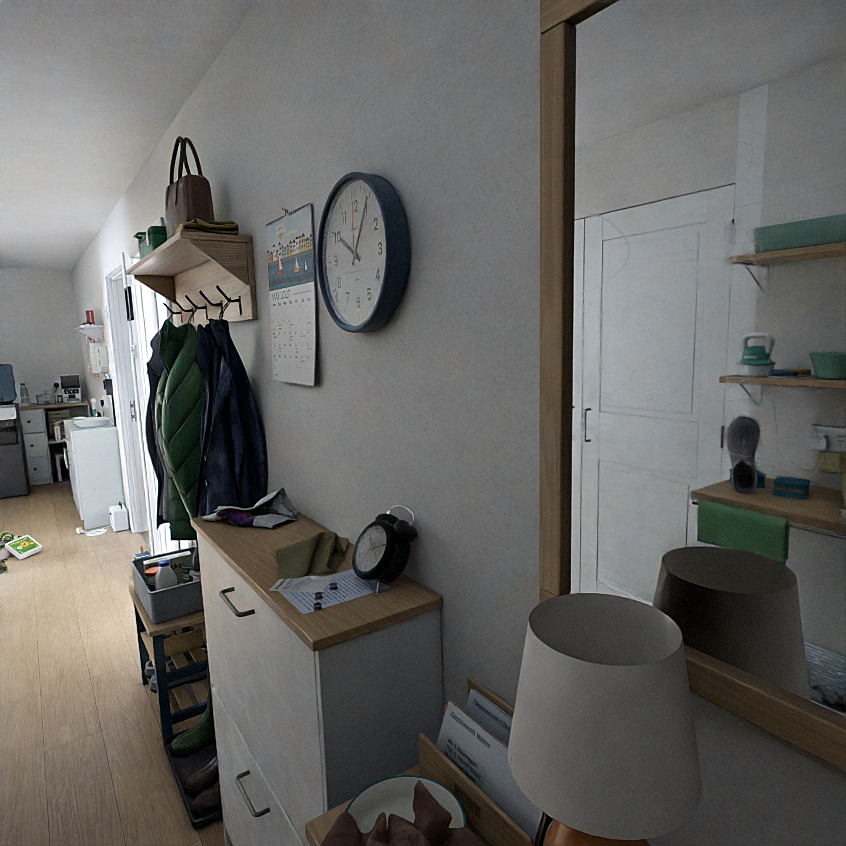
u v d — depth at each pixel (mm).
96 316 5190
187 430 1937
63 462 6860
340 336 1305
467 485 979
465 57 869
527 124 783
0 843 1776
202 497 1822
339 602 1062
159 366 2392
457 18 874
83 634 3044
